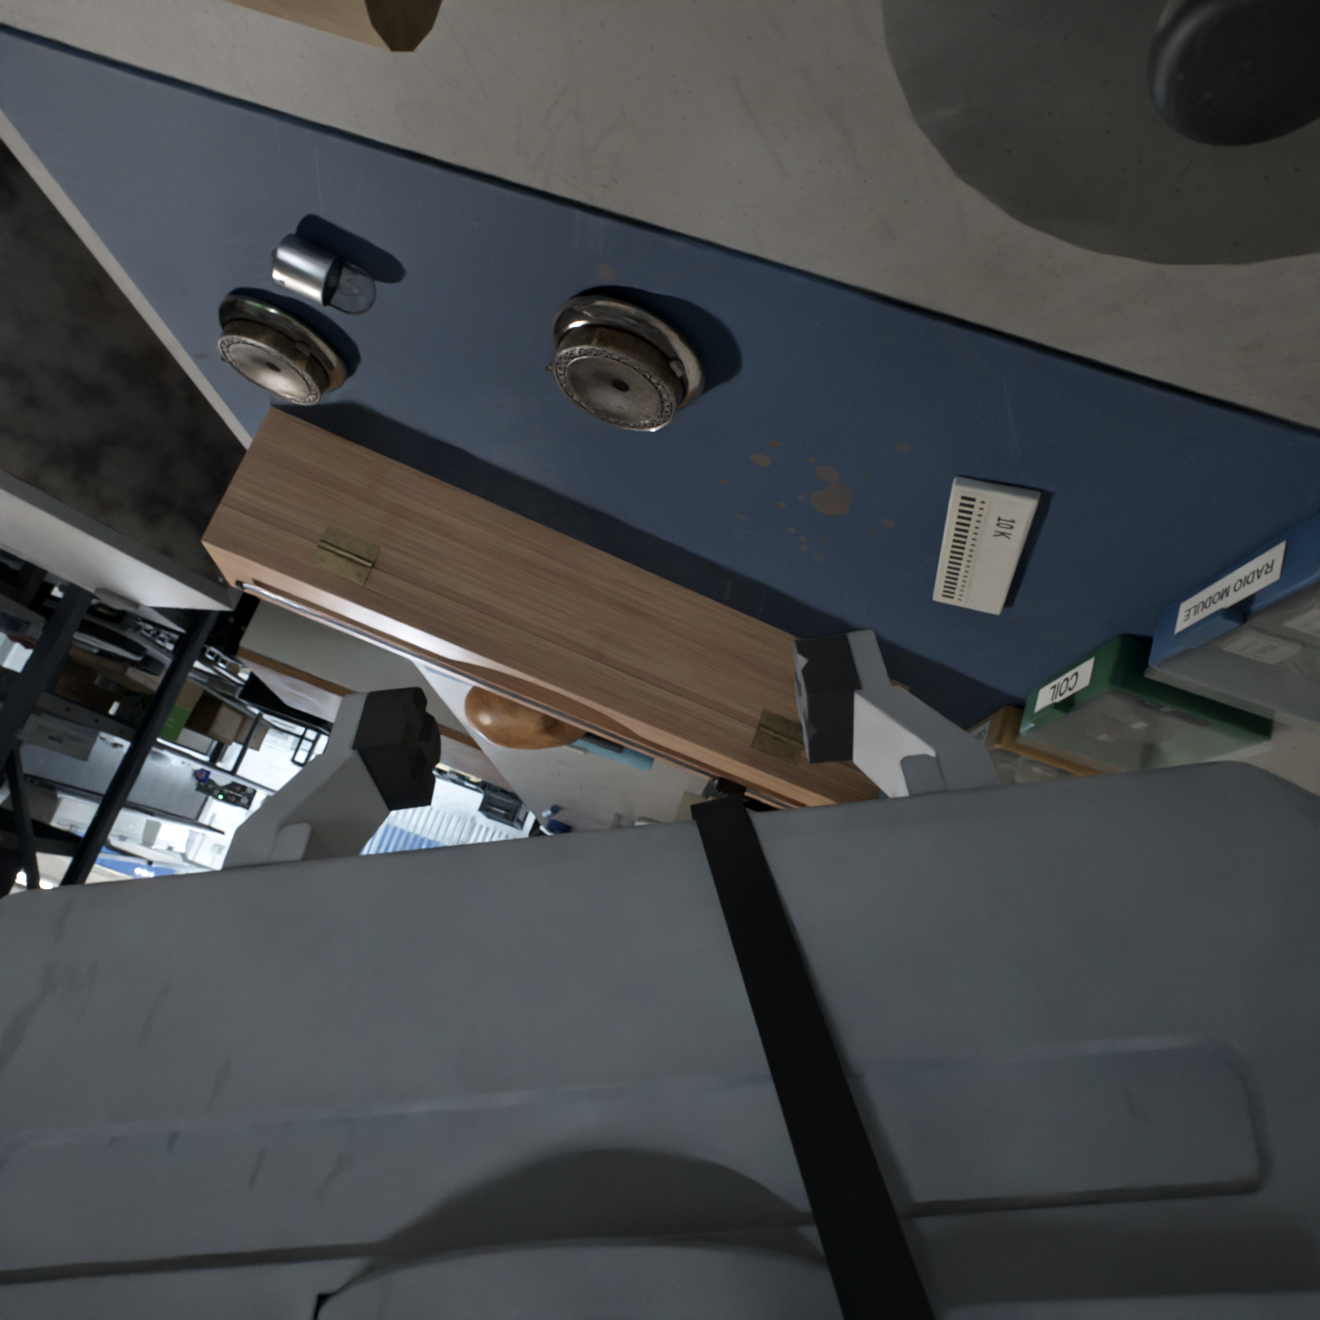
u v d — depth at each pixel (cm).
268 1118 10.8
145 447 109.0
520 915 12.2
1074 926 11.0
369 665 213.3
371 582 41.2
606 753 79.5
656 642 44.0
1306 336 19.7
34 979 12.6
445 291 28.7
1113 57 13.1
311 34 21.3
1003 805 12.4
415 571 41.8
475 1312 7.8
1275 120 11.2
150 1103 11.1
